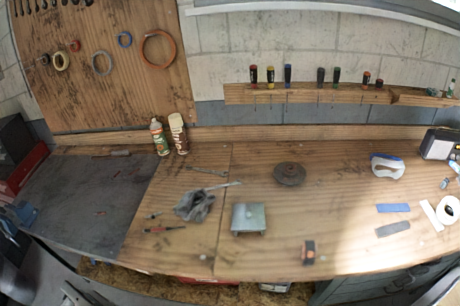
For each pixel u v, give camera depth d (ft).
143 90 3.169
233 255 2.091
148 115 3.456
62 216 2.486
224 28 2.624
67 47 2.678
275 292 3.720
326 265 1.903
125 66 2.920
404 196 2.425
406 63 2.636
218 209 2.581
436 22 2.131
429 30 2.241
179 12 2.502
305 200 2.588
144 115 3.459
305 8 2.240
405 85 2.852
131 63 2.891
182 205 2.502
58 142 3.986
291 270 1.910
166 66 2.807
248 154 3.373
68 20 2.395
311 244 1.898
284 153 3.331
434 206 2.201
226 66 2.959
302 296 3.591
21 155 3.404
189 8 2.469
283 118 3.435
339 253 1.985
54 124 3.688
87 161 3.503
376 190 2.576
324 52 2.723
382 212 2.289
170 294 3.744
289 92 2.864
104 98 3.277
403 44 2.470
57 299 3.596
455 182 2.427
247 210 2.380
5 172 3.077
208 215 2.517
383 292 3.055
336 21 2.442
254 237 2.246
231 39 2.717
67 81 3.068
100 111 3.445
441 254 1.698
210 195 2.555
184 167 3.231
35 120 3.742
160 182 3.002
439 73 2.613
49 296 3.590
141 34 2.620
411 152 3.086
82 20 2.426
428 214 2.113
